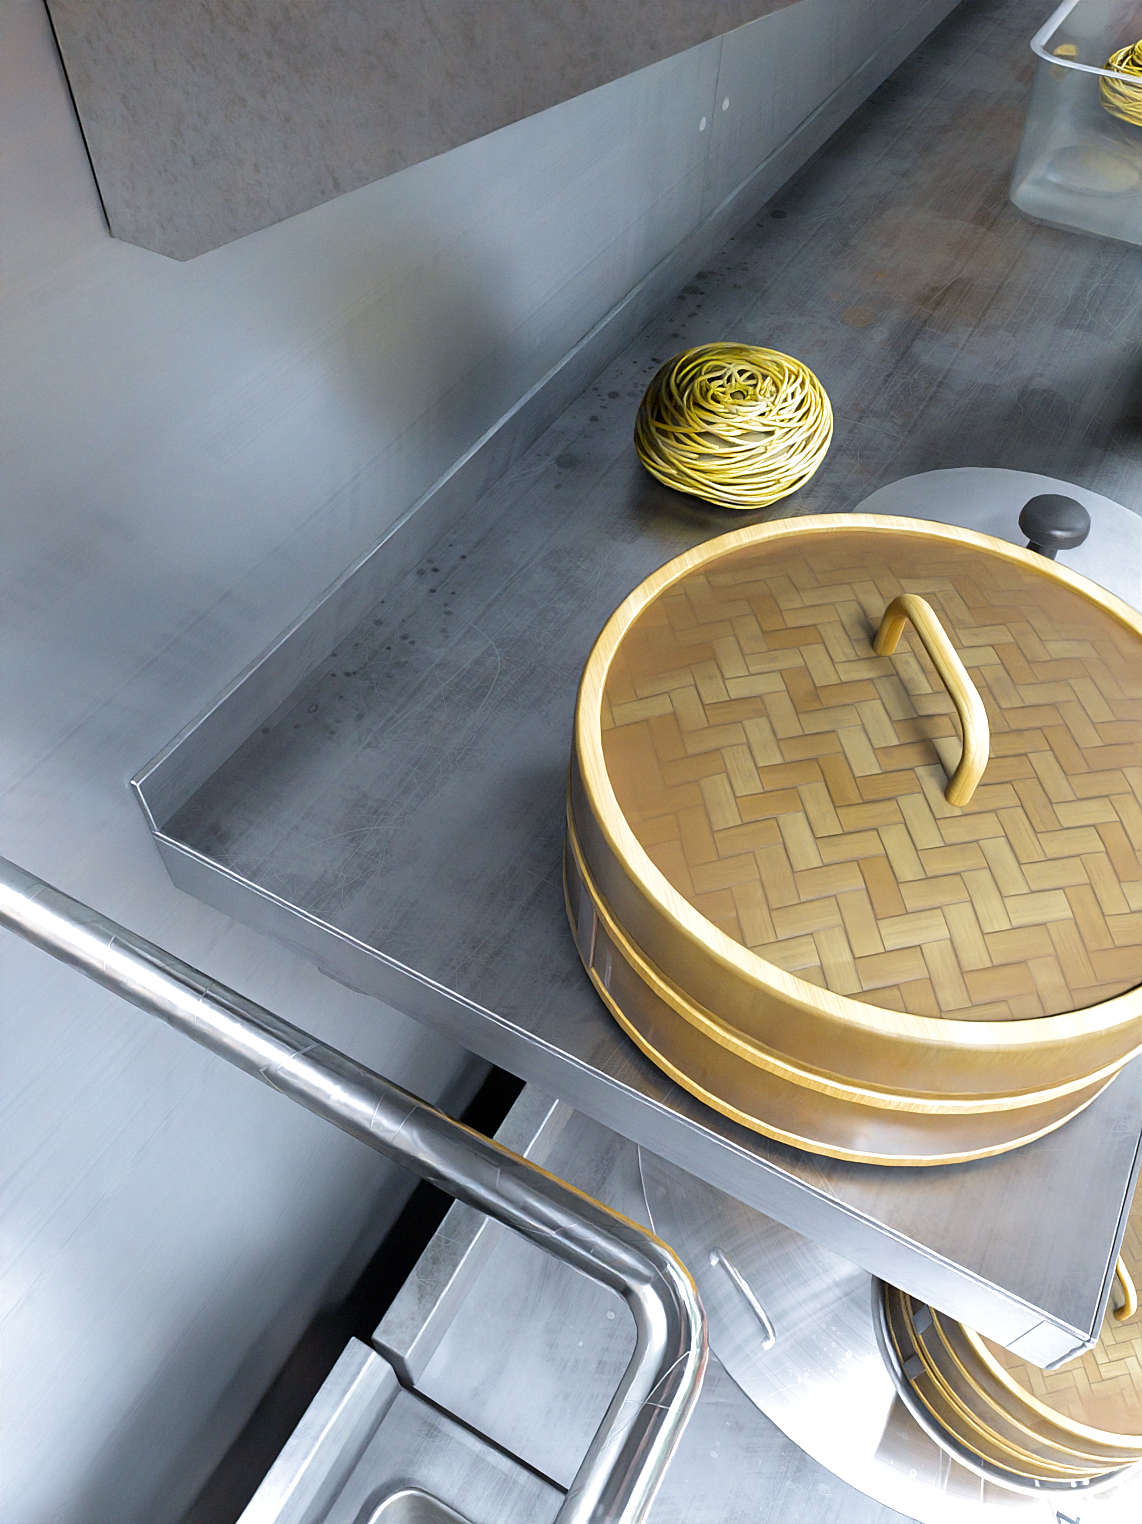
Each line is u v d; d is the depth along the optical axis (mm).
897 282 700
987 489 553
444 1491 763
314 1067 245
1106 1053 312
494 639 502
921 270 710
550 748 465
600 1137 975
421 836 436
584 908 370
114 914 436
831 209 755
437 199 434
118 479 347
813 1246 922
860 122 836
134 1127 517
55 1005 427
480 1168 233
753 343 653
